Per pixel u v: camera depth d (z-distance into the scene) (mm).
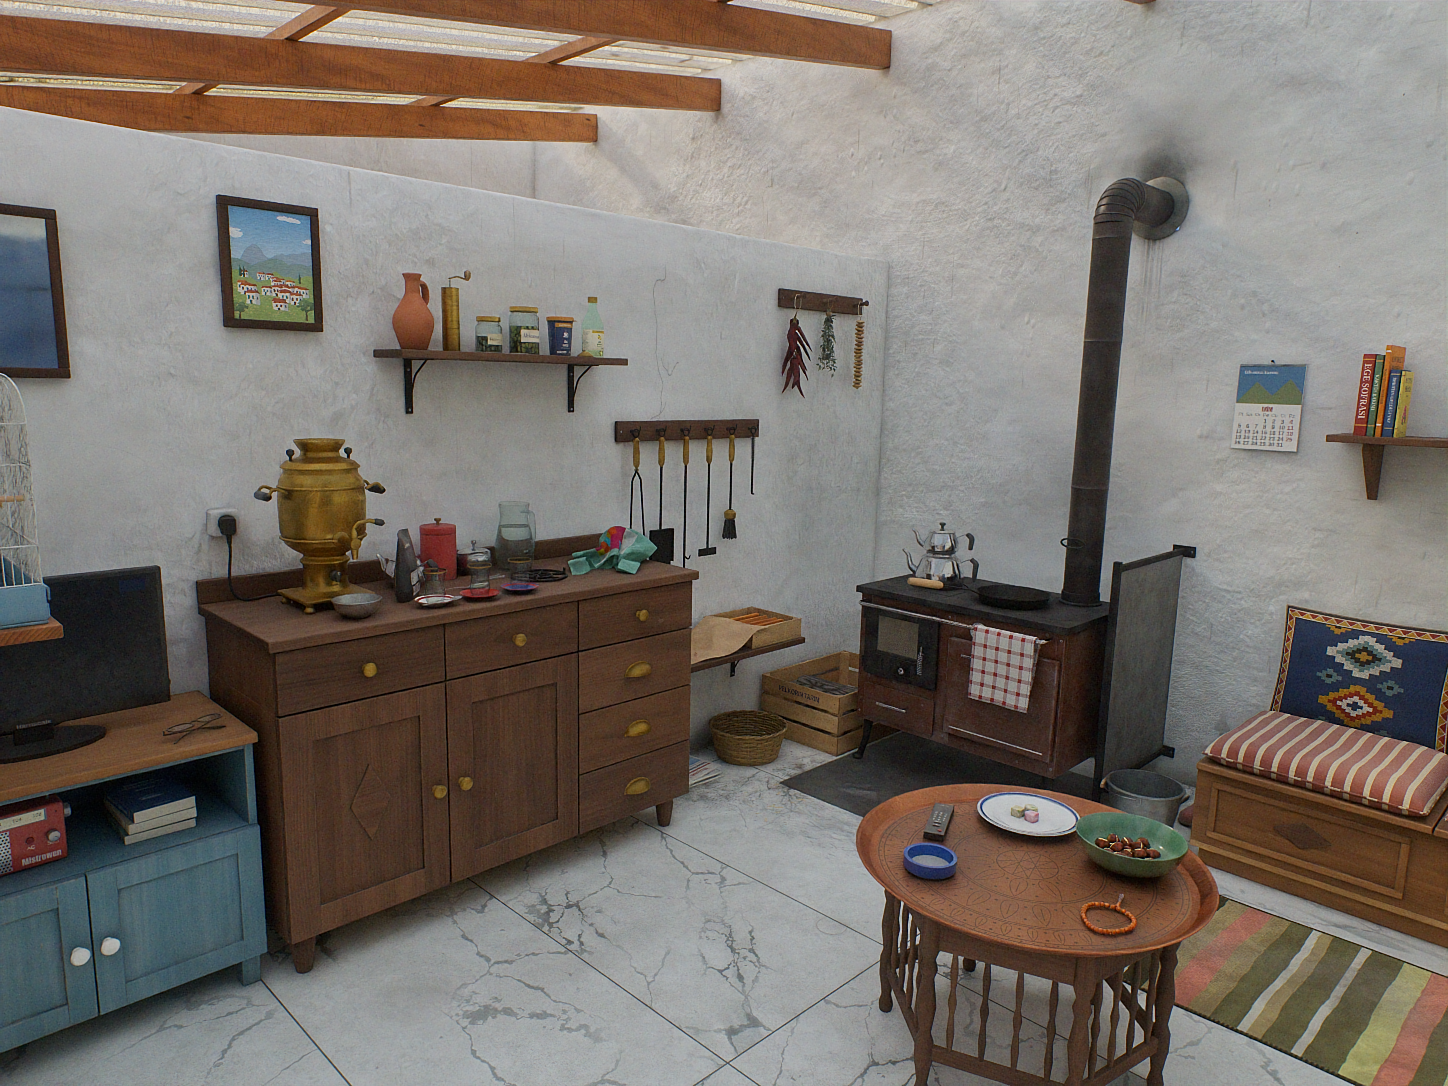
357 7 2579
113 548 2282
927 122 4030
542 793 2702
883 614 3536
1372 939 2571
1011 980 2356
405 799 2402
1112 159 3515
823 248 4478
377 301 2650
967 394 4031
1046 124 3674
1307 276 3121
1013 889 1945
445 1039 2100
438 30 3696
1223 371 3327
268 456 2503
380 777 2346
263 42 3330
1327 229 3069
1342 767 2669
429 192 2711
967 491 4077
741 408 3704
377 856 2369
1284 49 3100
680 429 3471
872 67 4083
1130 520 3605
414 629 2348
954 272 4015
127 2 3016
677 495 3532
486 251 2859
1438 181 2859
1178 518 3483
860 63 3984
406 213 2673
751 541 3848
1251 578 3333
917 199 4102
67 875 1965
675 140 5085
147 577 2151
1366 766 2678
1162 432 3492
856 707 3792
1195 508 3438
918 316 4159
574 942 2471
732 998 2262
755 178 4724
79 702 2091
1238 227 3247
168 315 2297
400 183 2649
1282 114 3122
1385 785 2579
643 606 2862
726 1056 2068
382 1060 2031
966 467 4069
